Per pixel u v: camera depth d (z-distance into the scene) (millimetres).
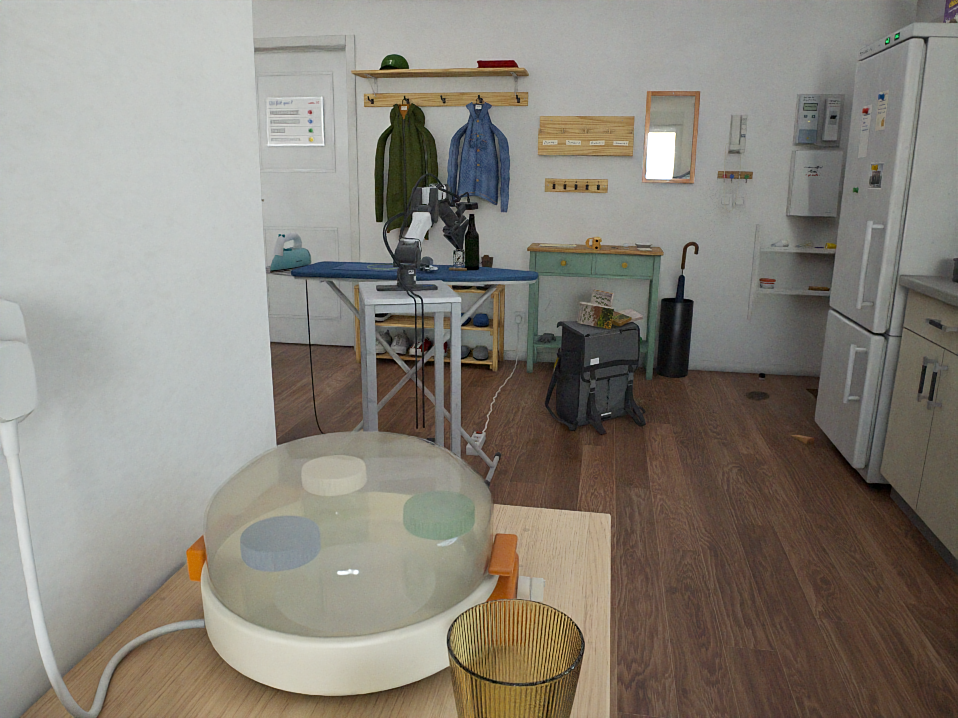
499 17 4369
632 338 3637
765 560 2348
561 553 726
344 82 4733
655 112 4337
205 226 715
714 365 4645
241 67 764
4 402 403
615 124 4396
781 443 3395
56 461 528
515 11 4345
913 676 1781
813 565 2316
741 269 4481
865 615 2043
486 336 4874
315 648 486
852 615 2044
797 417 3768
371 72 4348
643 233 4533
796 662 1843
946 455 2259
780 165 4295
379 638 493
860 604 2097
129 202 596
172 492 681
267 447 878
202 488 734
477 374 4520
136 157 601
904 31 2528
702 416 3773
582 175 4512
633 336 3640
